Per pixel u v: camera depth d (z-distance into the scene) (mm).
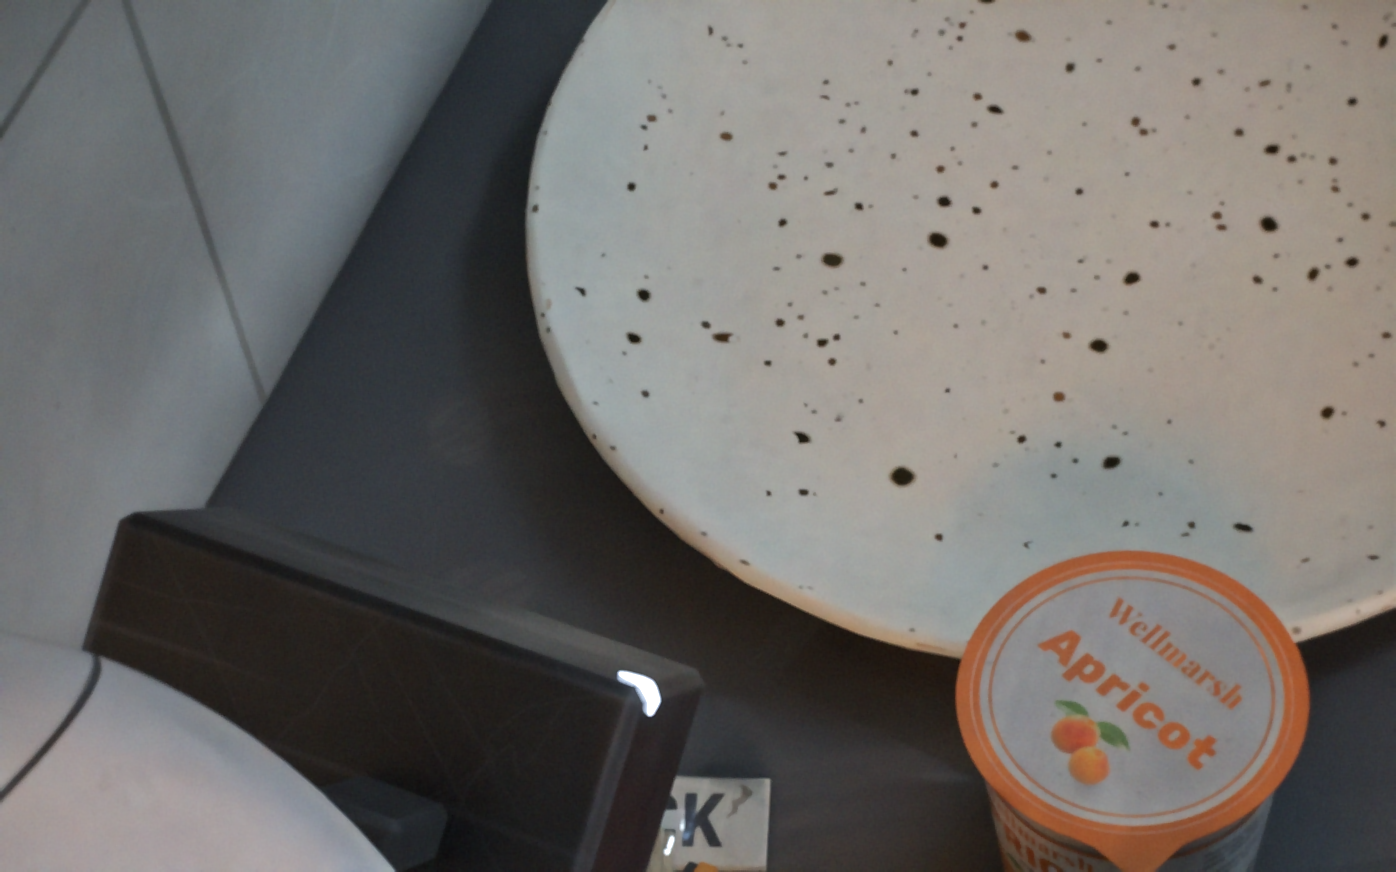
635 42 824
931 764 725
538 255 783
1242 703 647
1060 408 765
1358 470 743
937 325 782
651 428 758
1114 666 655
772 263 796
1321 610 707
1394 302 771
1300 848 705
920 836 715
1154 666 654
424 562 768
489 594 762
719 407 768
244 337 778
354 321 811
